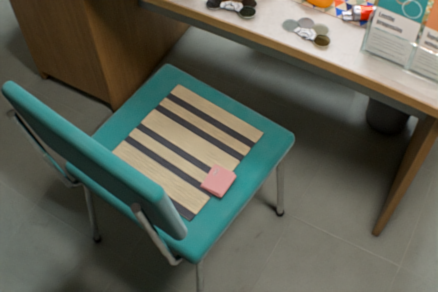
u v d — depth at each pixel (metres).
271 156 1.282
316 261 1.612
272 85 2.003
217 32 1.649
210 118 1.344
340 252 1.625
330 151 1.834
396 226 1.666
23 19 1.738
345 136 1.867
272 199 1.737
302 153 1.832
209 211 1.205
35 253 1.642
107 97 1.872
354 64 1.087
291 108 1.941
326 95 1.971
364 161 1.807
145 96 1.394
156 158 1.282
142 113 1.363
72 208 1.734
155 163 1.274
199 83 1.414
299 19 1.164
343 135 1.870
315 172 1.789
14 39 2.198
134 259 1.631
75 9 1.511
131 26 1.765
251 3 1.197
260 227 1.683
